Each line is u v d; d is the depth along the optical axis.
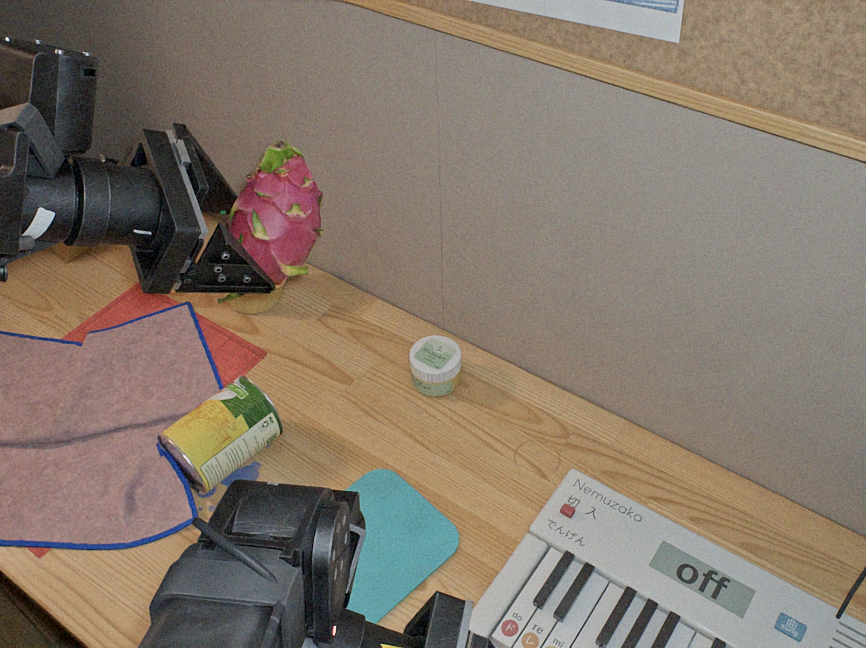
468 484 0.859
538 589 0.731
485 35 0.690
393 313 1.033
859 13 0.519
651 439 0.890
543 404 0.927
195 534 0.828
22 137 0.491
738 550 0.798
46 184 0.538
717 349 0.774
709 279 0.730
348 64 0.834
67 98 0.520
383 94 0.830
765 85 0.582
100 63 1.112
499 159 0.791
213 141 1.065
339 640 0.463
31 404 0.940
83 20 1.073
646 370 0.848
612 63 0.642
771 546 0.800
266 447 0.898
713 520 0.821
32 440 0.898
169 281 0.607
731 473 0.858
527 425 0.908
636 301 0.798
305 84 0.891
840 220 0.624
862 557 0.789
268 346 1.001
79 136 0.536
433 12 0.710
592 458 0.876
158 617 0.360
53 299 1.070
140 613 0.773
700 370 0.804
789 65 0.563
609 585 0.732
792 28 0.548
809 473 0.801
